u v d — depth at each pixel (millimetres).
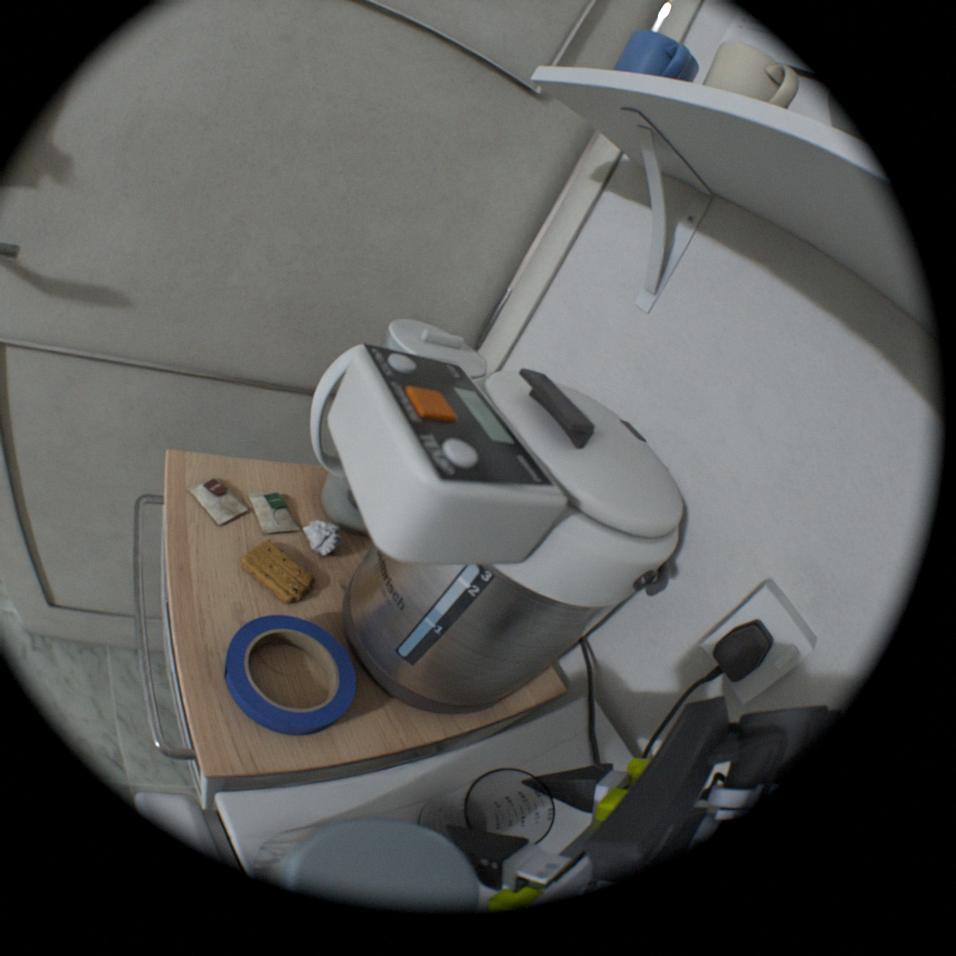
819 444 297
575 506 259
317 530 468
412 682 339
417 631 319
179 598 341
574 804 205
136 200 372
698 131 268
